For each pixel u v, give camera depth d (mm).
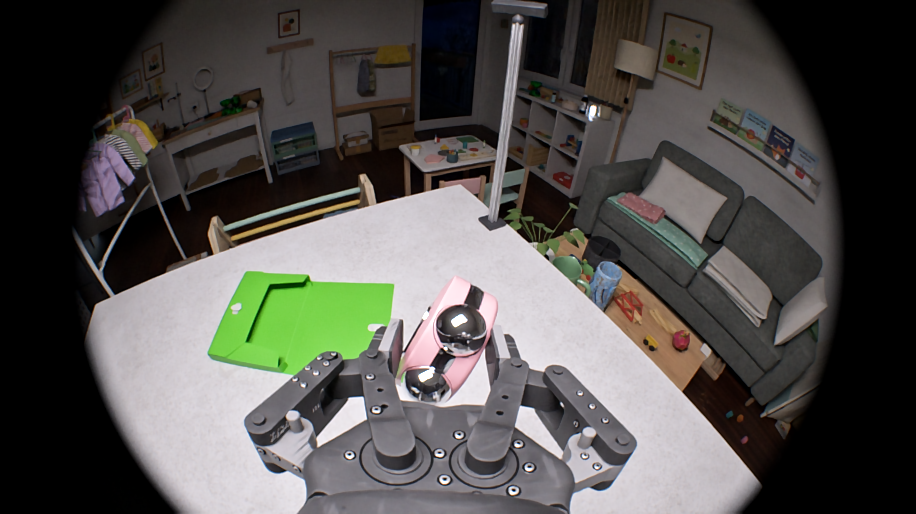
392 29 2802
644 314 1074
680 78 1646
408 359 153
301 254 738
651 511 294
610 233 1863
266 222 2145
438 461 76
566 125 2625
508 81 631
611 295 978
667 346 948
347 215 883
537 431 441
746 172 1429
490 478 70
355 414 445
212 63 1959
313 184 2631
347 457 72
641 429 426
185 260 1622
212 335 509
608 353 564
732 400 1110
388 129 3156
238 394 425
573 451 85
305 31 2342
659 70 1778
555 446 418
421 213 910
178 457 279
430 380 146
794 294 1007
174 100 1897
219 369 453
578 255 1337
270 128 2798
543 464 75
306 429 86
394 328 156
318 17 2310
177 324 505
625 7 1624
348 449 75
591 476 73
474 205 962
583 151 2384
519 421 457
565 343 585
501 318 630
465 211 933
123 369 355
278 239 778
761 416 951
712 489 288
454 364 152
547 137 2753
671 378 839
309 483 60
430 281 701
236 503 263
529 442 85
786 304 991
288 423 83
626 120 2270
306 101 2851
